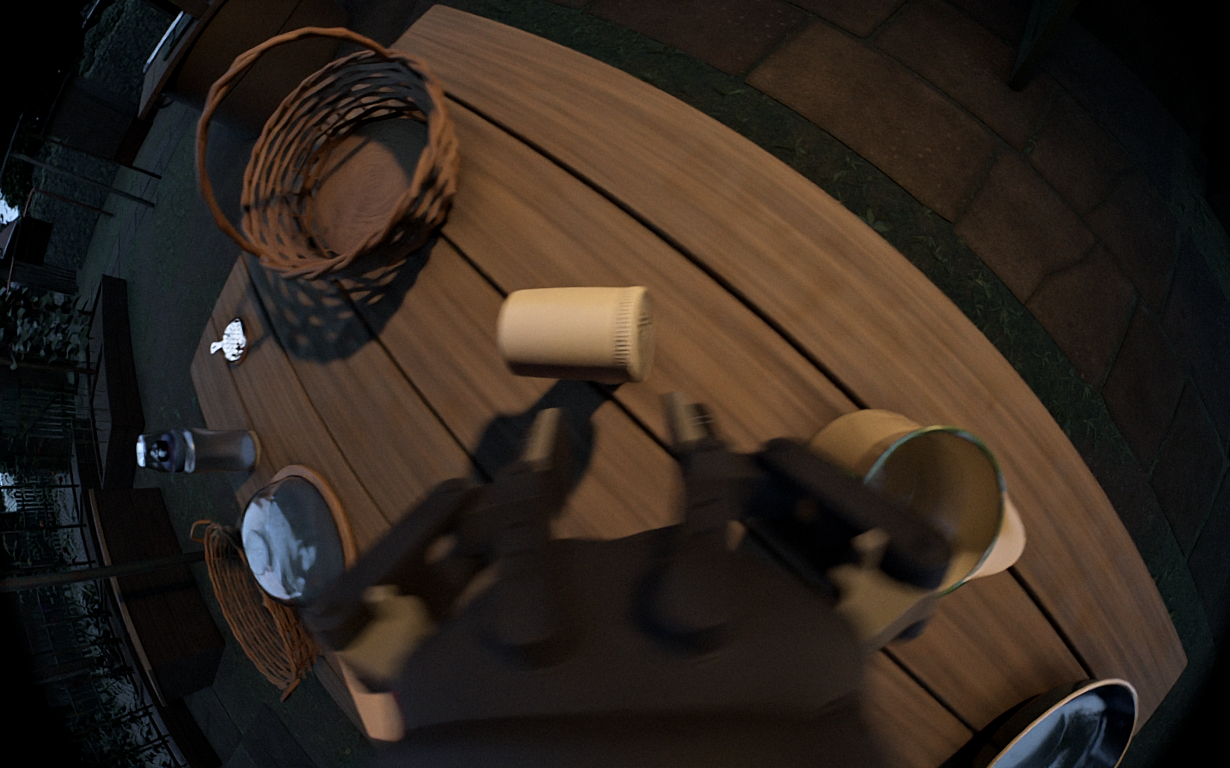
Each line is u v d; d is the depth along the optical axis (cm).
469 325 41.6
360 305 45.7
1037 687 24.5
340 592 7.6
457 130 44.9
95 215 350.3
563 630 6.2
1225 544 50.1
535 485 11.0
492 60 45.1
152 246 221.8
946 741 26.6
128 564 88.0
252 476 49.6
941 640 28.6
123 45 227.8
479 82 45.1
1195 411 63.8
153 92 94.3
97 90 206.3
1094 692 20.2
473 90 45.1
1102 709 19.0
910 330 32.2
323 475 45.4
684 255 38.7
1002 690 25.8
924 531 7.2
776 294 35.2
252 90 144.8
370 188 46.4
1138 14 47.3
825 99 106.4
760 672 5.5
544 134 41.8
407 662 6.2
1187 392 65.8
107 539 125.8
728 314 36.0
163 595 141.0
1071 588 25.1
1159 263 71.6
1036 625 25.8
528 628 6.0
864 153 102.8
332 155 49.5
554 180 40.9
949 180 95.9
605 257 38.9
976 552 16.8
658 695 5.4
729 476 9.5
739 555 8.0
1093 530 25.1
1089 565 24.7
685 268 37.1
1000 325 91.0
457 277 42.5
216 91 22.6
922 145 98.4
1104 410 78.6
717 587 6.3
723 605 5.9
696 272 36.9
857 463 21.3
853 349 33.3
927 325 31.8
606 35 126.0
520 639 5.8
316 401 46.5
